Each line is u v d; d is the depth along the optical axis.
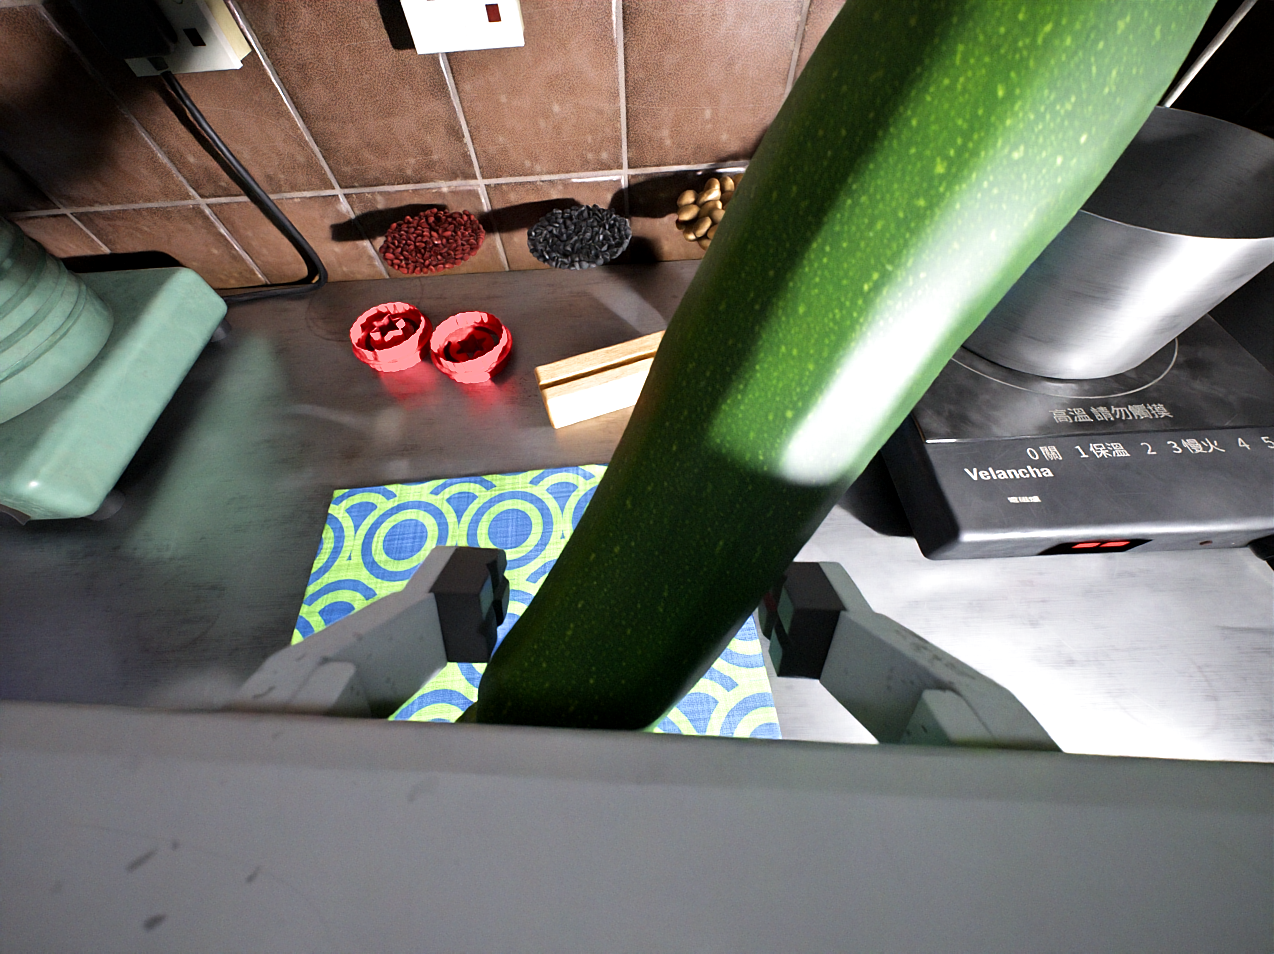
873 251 0.061
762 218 0.068
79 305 0.396
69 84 0.398
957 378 0.356
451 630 0.085
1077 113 0.057
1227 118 0.443
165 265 0.547
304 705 0.059
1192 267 0.265
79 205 0.486
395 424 0.441
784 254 0.065
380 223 0.510
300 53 0.385
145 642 0.342
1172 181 0.350
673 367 0.074
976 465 0.320
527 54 0.389
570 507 0.380
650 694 0.076
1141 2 0.053
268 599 0.354
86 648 0.342
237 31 0.367
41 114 0.416
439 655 0.086
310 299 0.552
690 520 0.071
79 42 0.375
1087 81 0.055
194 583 0.365
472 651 0.087
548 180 0.478
